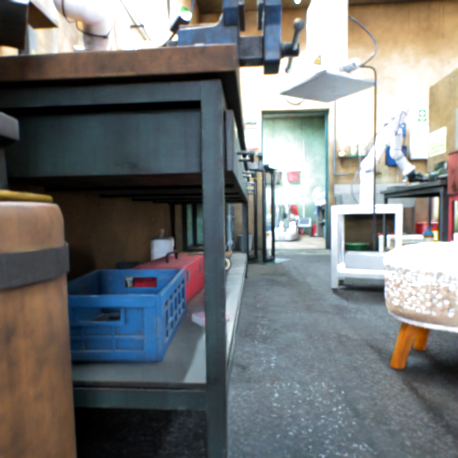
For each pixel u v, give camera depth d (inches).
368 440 35.75
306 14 212.61
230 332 42.41
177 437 36.64
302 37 213.55
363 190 105.02
